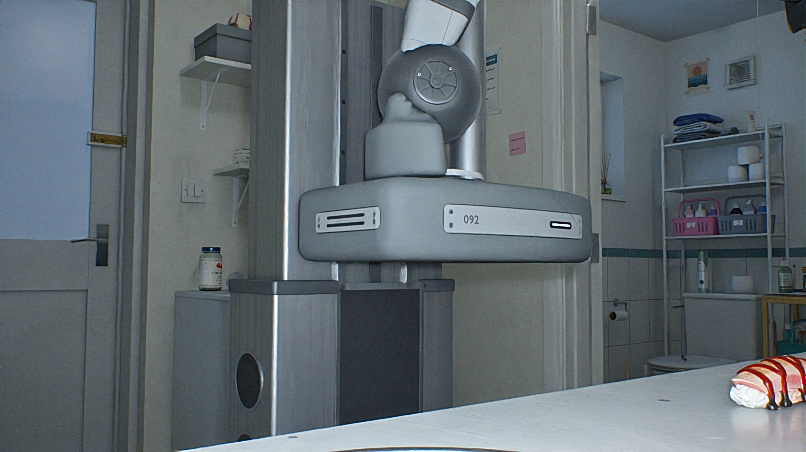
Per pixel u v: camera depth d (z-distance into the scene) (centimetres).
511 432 34.3
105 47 252.0
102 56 251.3
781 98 382.7
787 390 40.6
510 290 241.2
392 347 85.6
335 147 82.3
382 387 84.4
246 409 79.6
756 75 393.9
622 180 408.0
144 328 237.9
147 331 236.4
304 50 80.2
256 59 84.7
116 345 247.9
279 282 76.2
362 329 82.9
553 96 227.6
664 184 410.8
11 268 230.7
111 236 250.5
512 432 34.3
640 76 421.8
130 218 244.9
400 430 34.6
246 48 239.2
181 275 244.4
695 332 396.7
